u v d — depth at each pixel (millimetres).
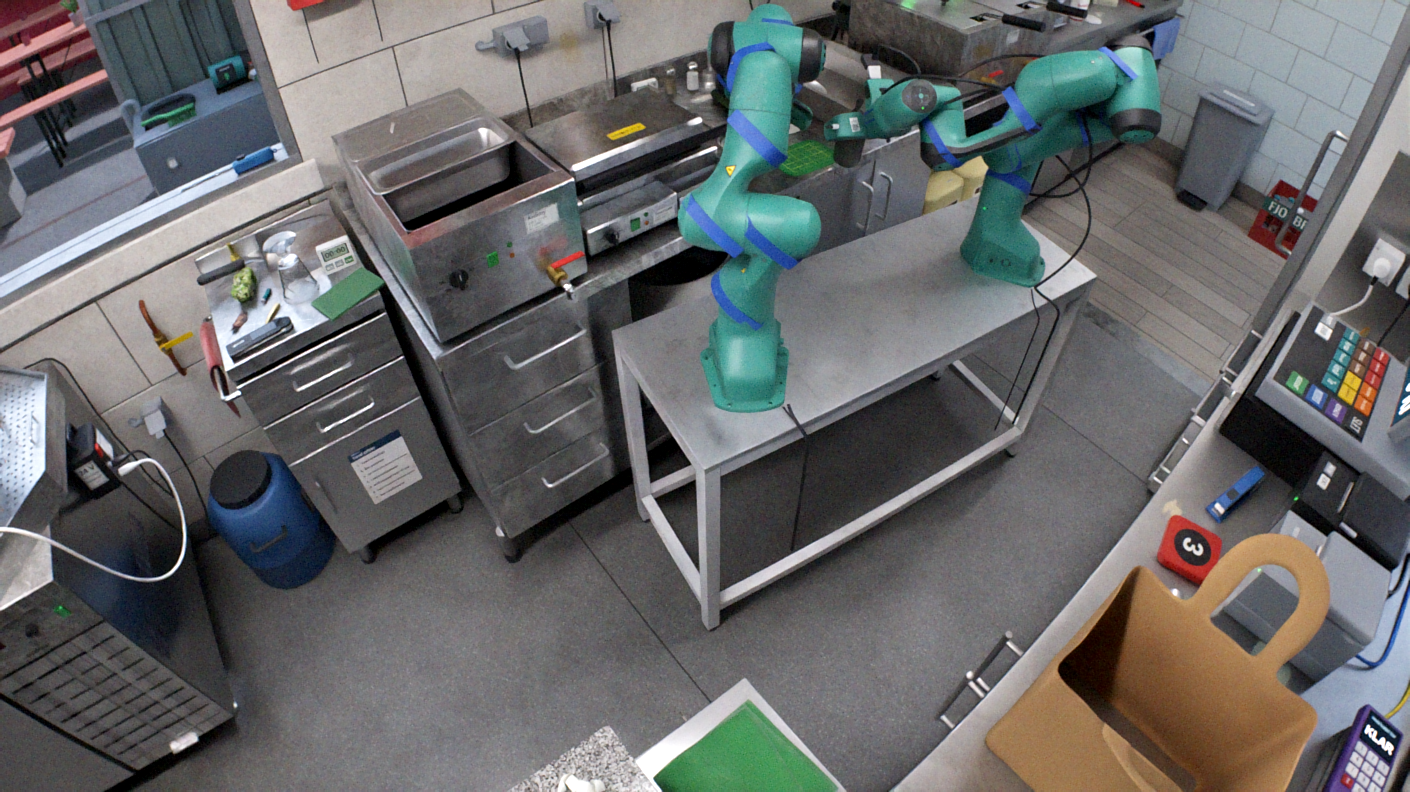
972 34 1895
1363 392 999
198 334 1654
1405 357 1242
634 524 2076
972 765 786
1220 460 1096
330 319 1436
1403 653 803
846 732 1634
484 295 1362
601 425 1844
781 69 1186
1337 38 2562
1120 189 3376
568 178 1346
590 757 764
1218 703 669
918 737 1614
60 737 1142
